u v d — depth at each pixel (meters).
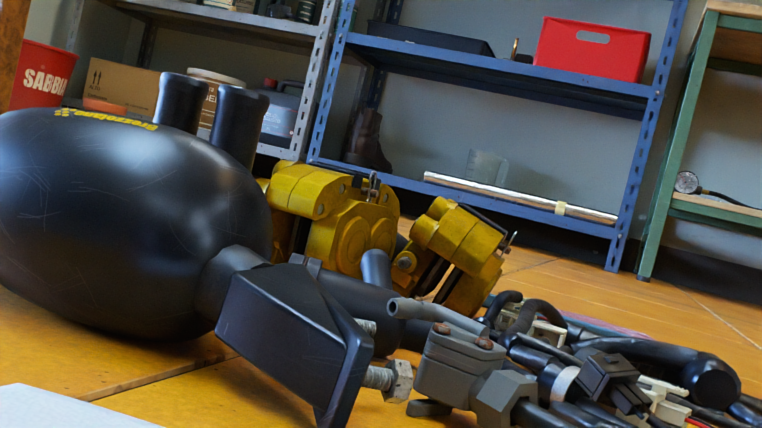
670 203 1.957
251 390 0.273
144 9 2.797
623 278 1.875
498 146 2.599
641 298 1.295
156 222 0.269
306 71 2.844
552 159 2.538
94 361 0.263
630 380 0.331
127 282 0.271
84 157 0.281
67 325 0.298
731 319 1.327
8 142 0.290
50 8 2.692
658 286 1.910
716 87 2.378
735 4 1.894
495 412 0.272
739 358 0.756
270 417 0.250
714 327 1.063
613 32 2.096
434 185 2.217
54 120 0.296
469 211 0.537
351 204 0.501
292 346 0.245
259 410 0.254
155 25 3.055
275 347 0.249
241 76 2.934
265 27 2.603
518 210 2.135
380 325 0.351
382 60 2.689
